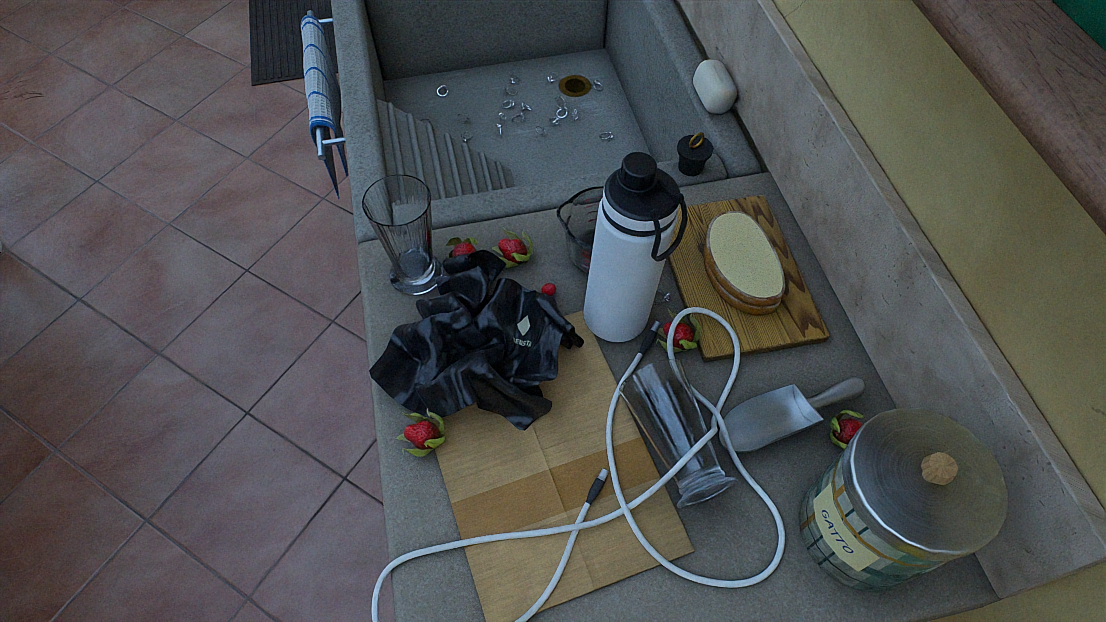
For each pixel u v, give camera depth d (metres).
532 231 0.910
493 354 0.746
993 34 0.365
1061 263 0.557
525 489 0.725
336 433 1.674
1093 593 0.587
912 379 0.737
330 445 1.658
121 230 2.002
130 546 1.534
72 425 1.685
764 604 0.669
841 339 0.824
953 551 0.545
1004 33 0.364
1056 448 0.583
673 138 1.164
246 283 1.904
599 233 0.691
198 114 2.254
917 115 0.687
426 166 1.087
